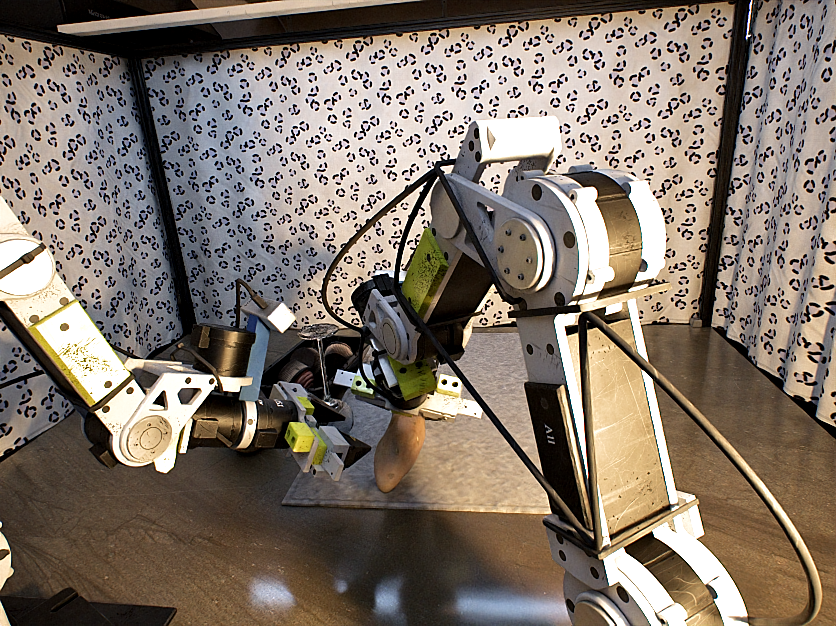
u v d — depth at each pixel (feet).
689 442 2.589
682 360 3.458
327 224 4.180
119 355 3.818
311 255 4.271
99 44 3.518
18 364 2.965
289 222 4.247
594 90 3.642
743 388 3.057
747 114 3.421
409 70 3.766
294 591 1.890
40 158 3.211
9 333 2.914
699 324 3.966
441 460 2.562
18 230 1.268
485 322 4.269
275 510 2.313
